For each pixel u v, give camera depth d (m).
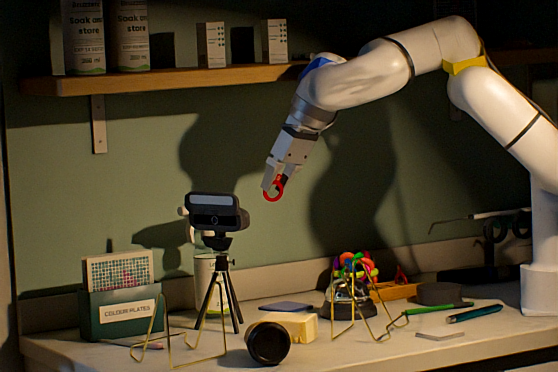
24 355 2.543
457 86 2.401
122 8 2.459
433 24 2.471
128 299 2.465
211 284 2.489
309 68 2.473
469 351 2.324
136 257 2.486
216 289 2.577
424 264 2.940
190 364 2.252
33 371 2.511
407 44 2.456
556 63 3.072
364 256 2.753
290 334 2.369
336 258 2.765
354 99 2.425
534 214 2.519
